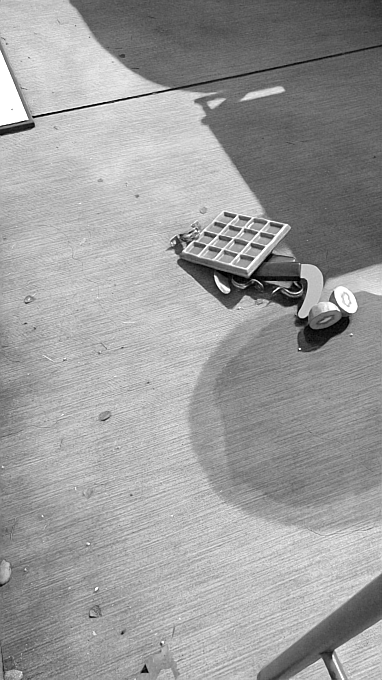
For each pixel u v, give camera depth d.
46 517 0.804
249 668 0.689
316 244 1.140
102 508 0.811
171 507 0.810
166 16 1.766
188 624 0.719
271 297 1.044
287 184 1.258
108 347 0.987
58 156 1.331
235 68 1.570
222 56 1.611
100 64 1.591
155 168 1.299
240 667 0.690
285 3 1.810
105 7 1.807
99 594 0.741
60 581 0.752
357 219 1.184
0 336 1.004
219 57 1.608
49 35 1.696
